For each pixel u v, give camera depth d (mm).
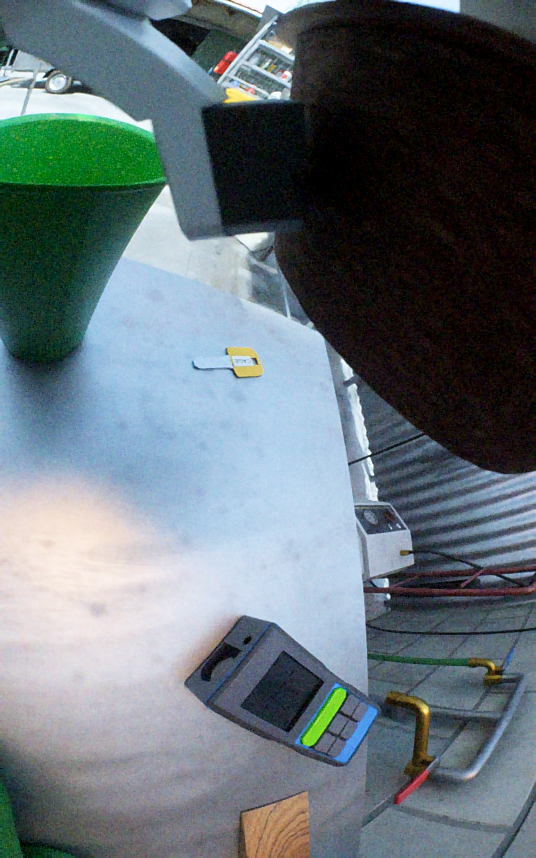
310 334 259
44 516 101
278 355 222
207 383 175
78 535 107
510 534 935
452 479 1223
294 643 115
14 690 60
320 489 196
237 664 100
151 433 144
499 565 929
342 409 1772
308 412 217
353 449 1691
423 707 254
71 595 95
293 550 167
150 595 115
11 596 79
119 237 75
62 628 87
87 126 59
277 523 167
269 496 171
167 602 117
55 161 66
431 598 1161
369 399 1738
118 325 153
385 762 265
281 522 169
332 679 116
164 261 1394
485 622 814
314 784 100
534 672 351
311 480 195
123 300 160
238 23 1969
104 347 144
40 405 114
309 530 179
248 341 209
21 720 54
